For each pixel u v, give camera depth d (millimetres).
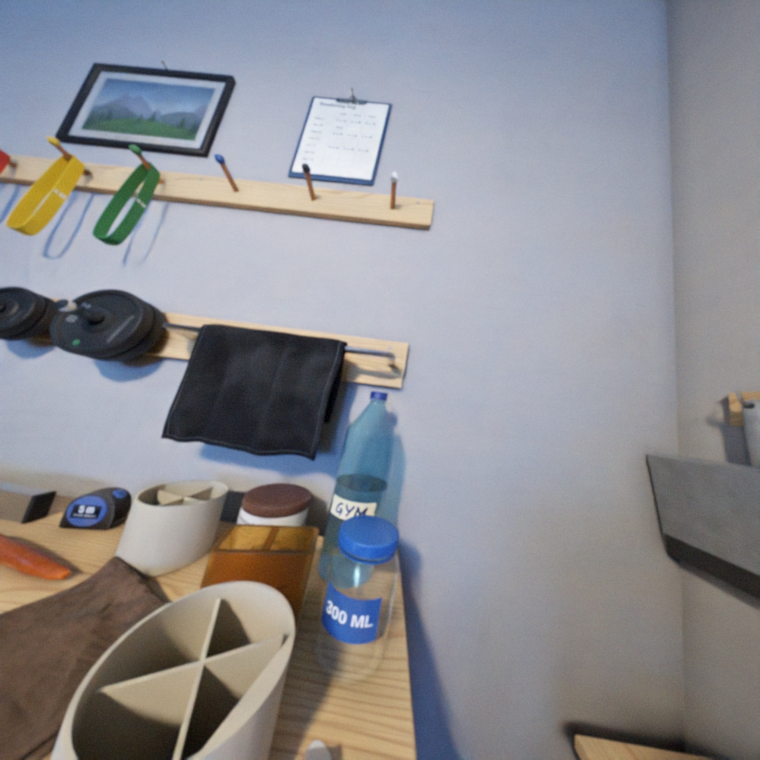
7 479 470
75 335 431
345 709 188
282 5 698
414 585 431
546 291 530
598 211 565
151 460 473
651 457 450
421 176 587
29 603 236
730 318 427
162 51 670
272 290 537
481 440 474
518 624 418
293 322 522
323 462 470
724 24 525
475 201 573
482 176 586
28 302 461
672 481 418
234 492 461
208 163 600
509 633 416
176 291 538
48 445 480
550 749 387
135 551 286
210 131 600
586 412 482
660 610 420
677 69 614
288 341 403
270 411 370
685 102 578
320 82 644
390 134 611
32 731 151
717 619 377
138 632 152
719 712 358
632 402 485
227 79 630
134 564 284
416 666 409
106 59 666
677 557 414
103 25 690
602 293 528
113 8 702
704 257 482
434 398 490
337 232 561
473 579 431
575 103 623
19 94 646
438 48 662
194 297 535
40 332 479
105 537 346
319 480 464
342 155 593
